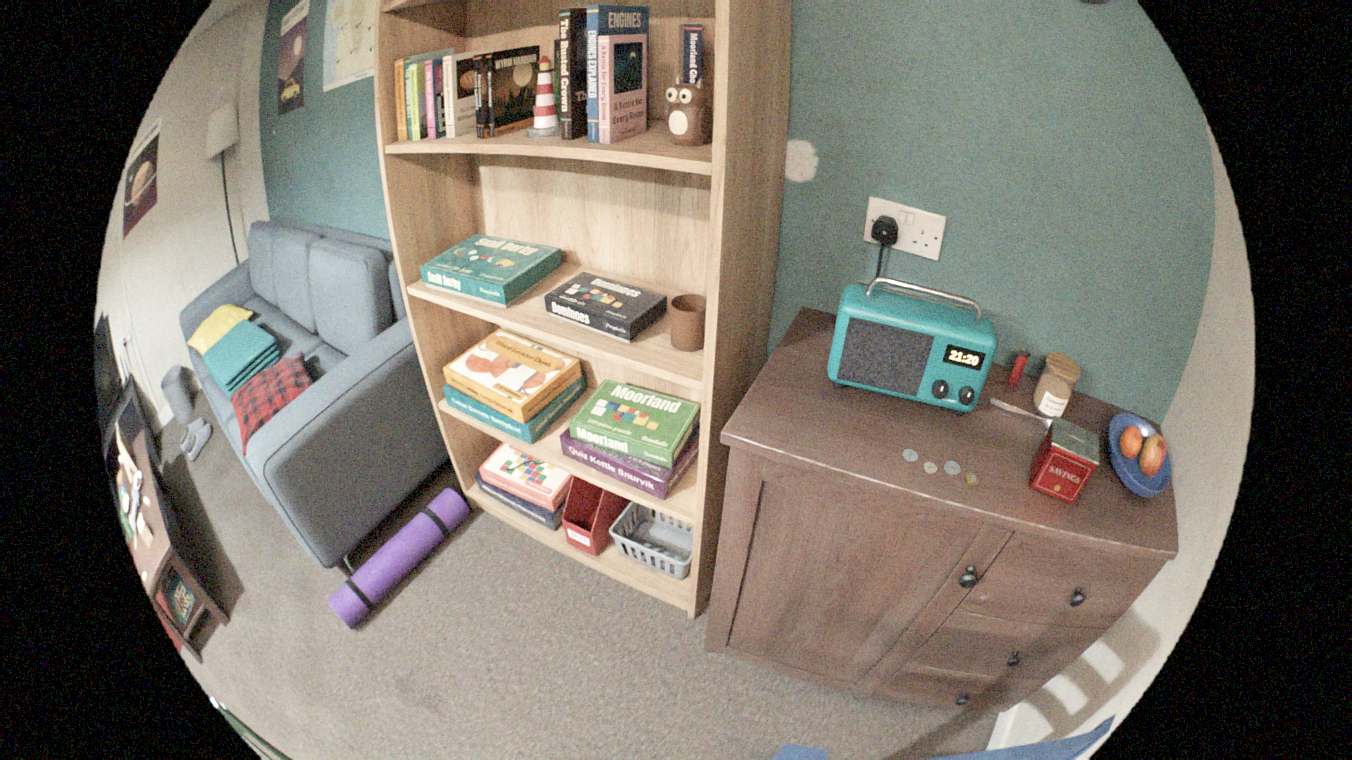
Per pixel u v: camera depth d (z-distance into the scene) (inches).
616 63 28.12
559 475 58.26
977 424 29.41
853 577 31.89
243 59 57.26
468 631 48.28
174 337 67.64
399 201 41.70
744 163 28.57
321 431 42.63
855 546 30.34
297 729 27.92
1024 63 23.21
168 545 27.01
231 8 40.74
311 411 42.18
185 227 64.22
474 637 47.75
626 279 46.08
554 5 35.45
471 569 55.46
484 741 36.74
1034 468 24.86
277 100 64.73
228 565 45.14
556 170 44.25
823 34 29.66
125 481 28.65
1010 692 30.82
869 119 31.61
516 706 41.22
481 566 56.00
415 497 63.76
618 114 30.17
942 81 27.47
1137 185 21.84
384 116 36.44
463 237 50.83
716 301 30.62
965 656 30.76
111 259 33.22
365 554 54.58
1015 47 22.92
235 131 64.36
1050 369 28.29
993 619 27.55
